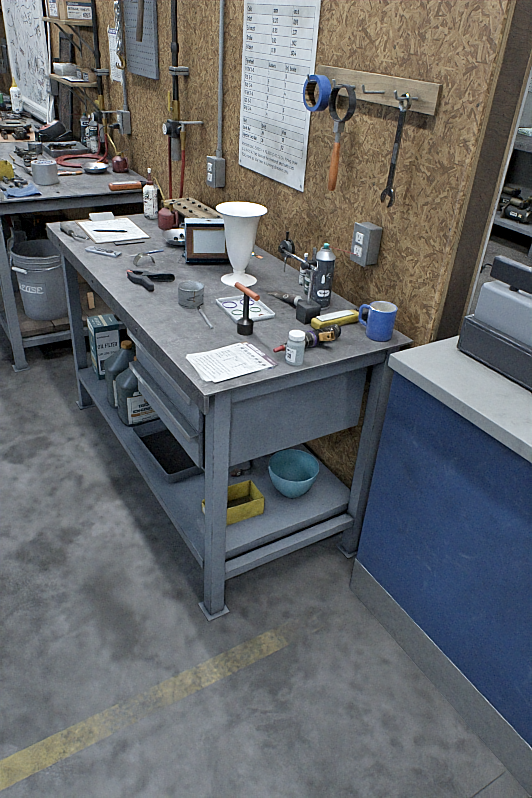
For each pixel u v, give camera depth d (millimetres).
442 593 1703
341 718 1734
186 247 2179
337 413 1904
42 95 4533
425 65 1529
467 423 1468
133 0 2858
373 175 1783
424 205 1642
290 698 1776
